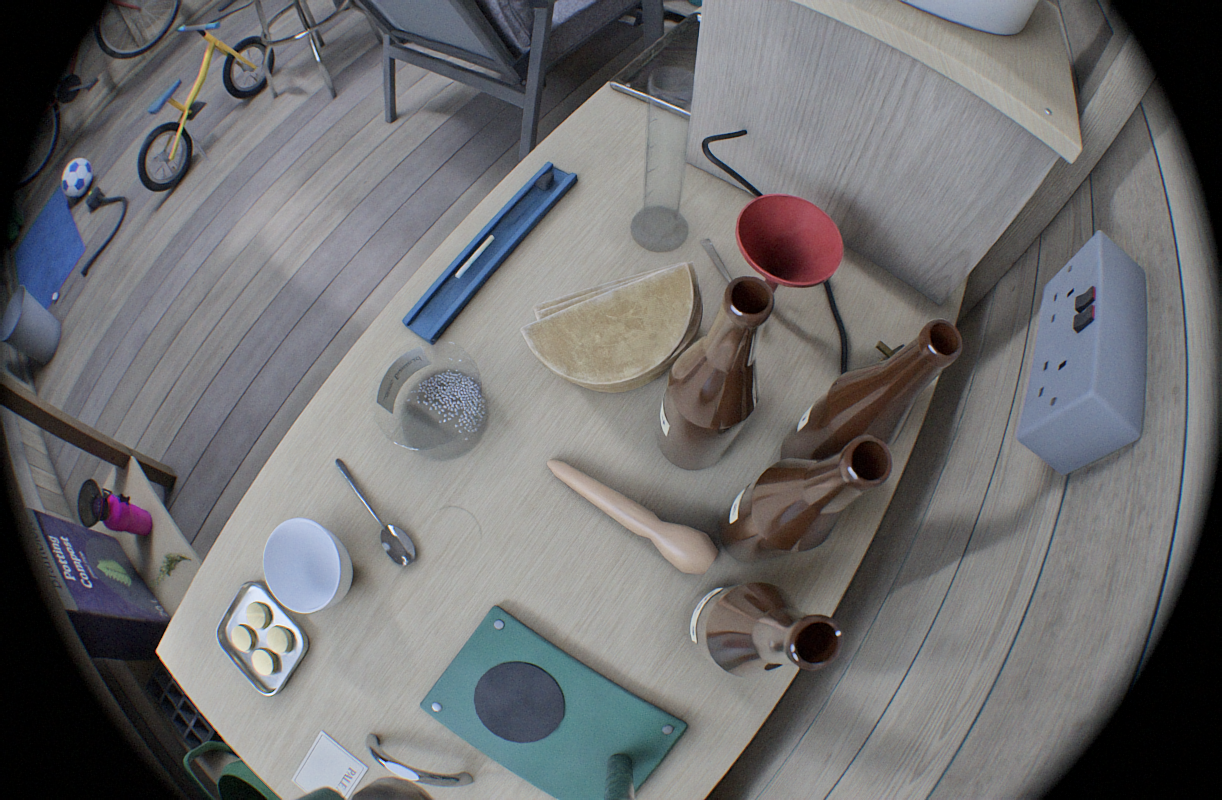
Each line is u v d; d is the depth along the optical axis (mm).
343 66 1939
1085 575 201
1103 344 226
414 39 1387
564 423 533
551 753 395
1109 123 331
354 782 378
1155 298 228
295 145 1743
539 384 549
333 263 1508
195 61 2187
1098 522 214
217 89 2000
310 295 1466
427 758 398
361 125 1757
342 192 1623
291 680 421
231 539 479
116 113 2113
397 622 454
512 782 391
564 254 610
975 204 440
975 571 335
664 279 428
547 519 496
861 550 474
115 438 1279
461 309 581
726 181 652
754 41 457
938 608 357
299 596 432
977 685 240
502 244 610
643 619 458
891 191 503
